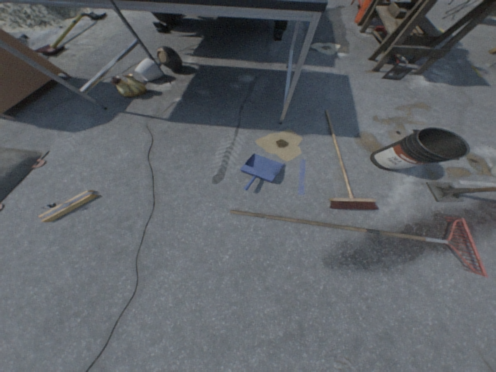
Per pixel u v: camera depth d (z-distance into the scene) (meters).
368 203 0.919
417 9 1.250
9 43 1.163
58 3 0.576
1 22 1.933
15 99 1.252
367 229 0.847
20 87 1.261
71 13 2.150
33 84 1.322
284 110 1.092
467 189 0.895
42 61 1.339
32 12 1.931
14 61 1.203
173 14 2.063
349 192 0.969
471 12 1.234
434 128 0.838
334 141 1.178
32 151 1.117
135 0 0.538
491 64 1.731
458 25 1.334
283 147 1.167
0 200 0.950
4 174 0.976
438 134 0.867
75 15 2.160
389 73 1.540
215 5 0.529
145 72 1.402
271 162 1.110
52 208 0.888
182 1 0.527
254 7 0.523
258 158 1.124
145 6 0.562
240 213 0.909
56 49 1.723
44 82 1.380
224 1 0.516
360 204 0.923
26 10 1.914
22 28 1.969
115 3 0.562
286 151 1.159
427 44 1.547
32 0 0.579
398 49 1.430
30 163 1.059
